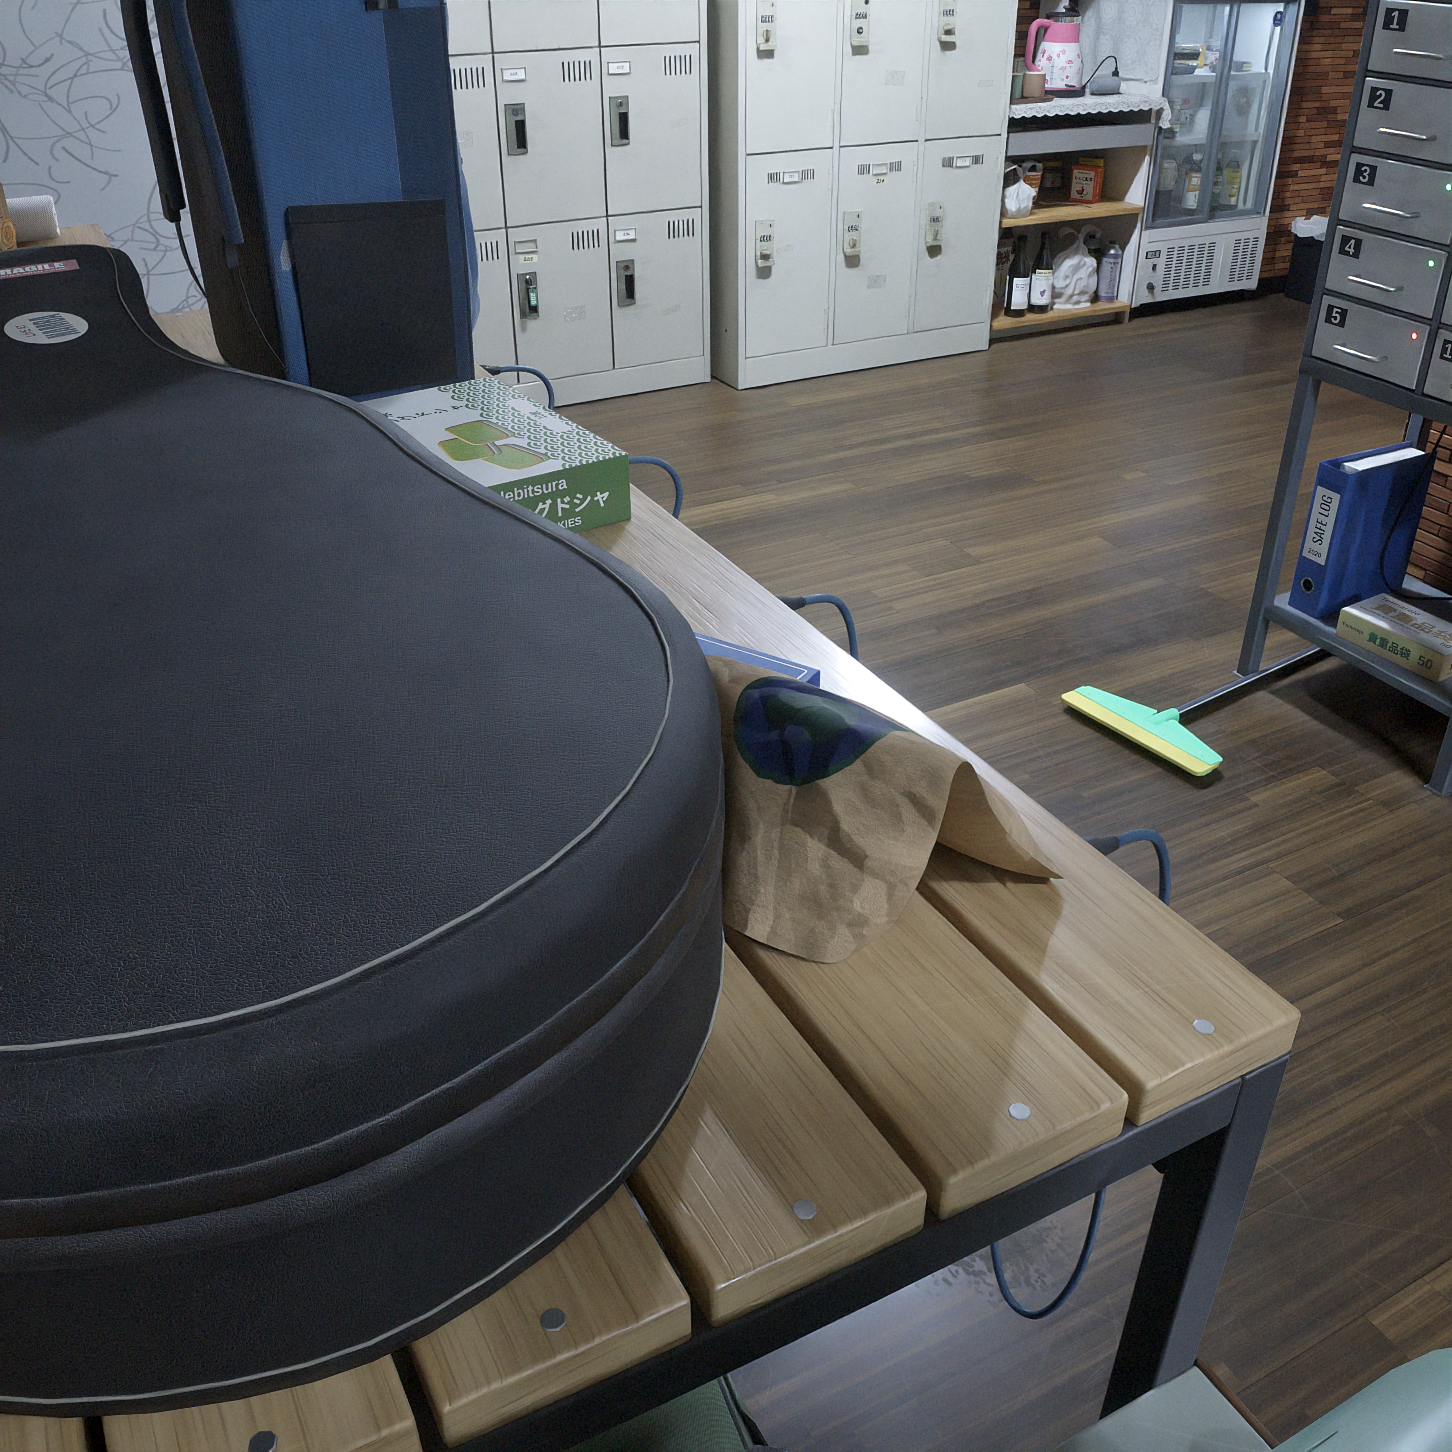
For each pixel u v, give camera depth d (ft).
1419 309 6.510
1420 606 7.933
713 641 2.289
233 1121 1.008
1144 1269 1.908
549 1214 1.279
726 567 2.689
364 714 1.370
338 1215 1.098
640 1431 2.226
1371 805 7.045
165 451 2.025
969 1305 4.545
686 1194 1.394
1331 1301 4.529
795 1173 1.417
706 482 10.927
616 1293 1.293
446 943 1.102
